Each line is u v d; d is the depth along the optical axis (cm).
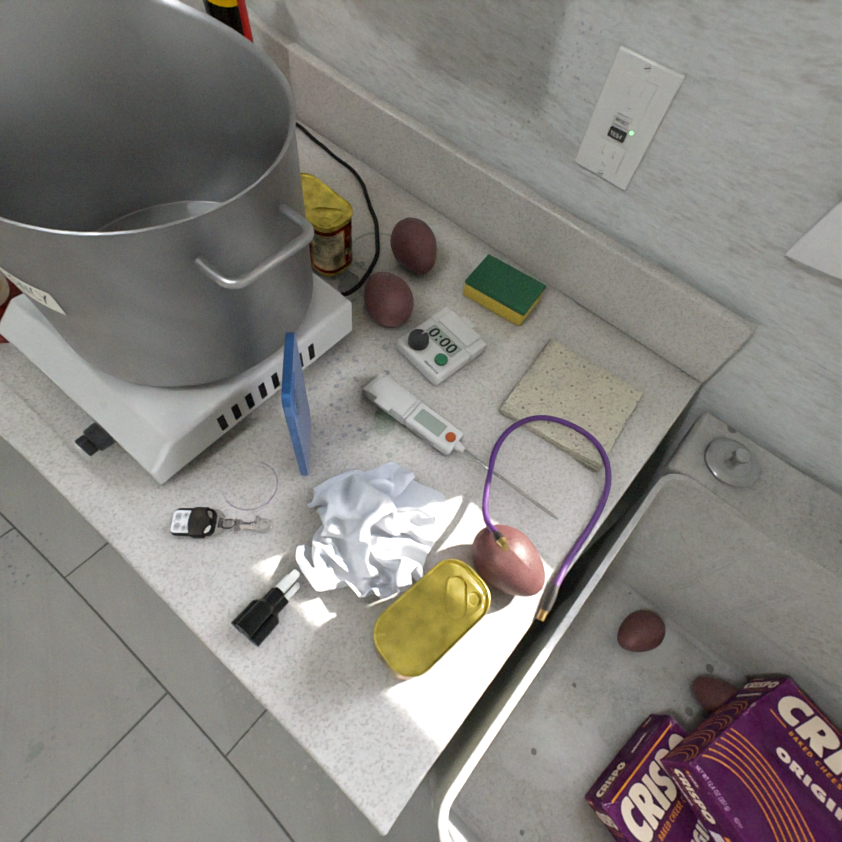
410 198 79.4
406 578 49.0
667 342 67.0
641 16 50.4
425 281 72.0
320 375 63.6
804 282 55.3
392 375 64.5
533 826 74.6
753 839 65.0
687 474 67.2
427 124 73.0
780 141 49.5
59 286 39.6
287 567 52.7
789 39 46.3
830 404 62.1
